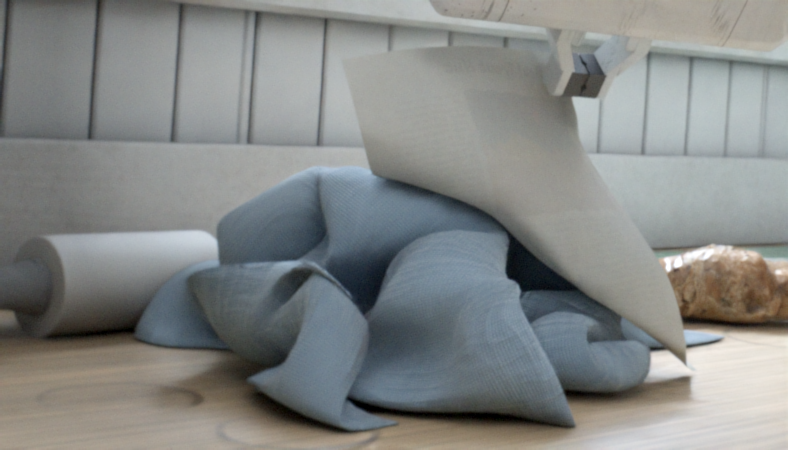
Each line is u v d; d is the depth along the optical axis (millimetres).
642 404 703
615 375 704
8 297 752
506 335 634
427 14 1238
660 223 1465
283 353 676
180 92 1095
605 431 640
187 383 684
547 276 797
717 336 910
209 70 1112
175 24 1090
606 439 625
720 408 705
